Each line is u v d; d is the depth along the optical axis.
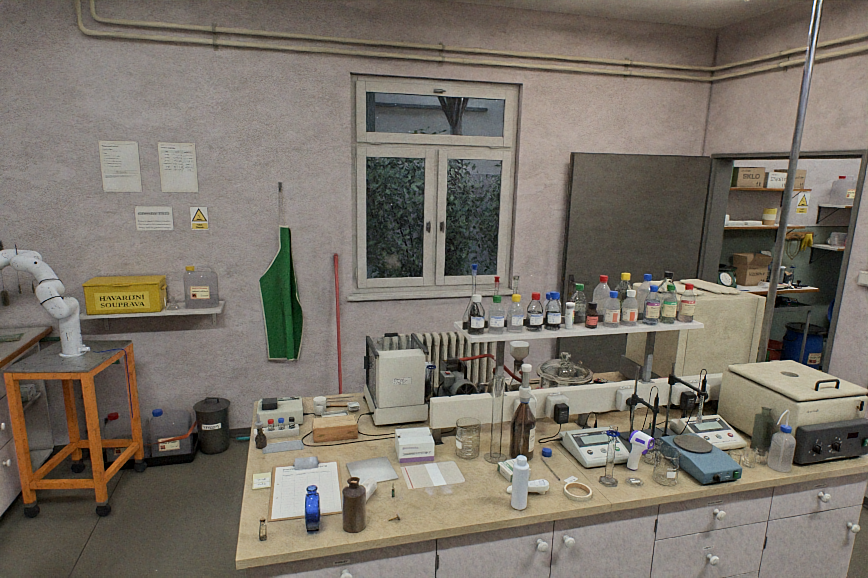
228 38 3.277
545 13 3.672
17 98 3.076
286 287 3.583
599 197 3.994
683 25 3.916
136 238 3.385
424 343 3.882
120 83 3.186
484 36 3.658
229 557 2.639
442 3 3.495
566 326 2.111
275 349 3.709
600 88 3.947
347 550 1.553
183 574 2.523
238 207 3.497
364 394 2.527
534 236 4.067
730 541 1.966
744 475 1.945
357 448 2.075
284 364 3.794
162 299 3.344
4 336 3.131
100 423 3.568
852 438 2.041
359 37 3.462
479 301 1.991
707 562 1.960
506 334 2.023
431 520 1.658
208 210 3.456
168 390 3.633
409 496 1.777
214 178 3.424
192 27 3.163
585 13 3.676
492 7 3.570
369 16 3.450
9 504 2.831
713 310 2.445
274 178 3.514
